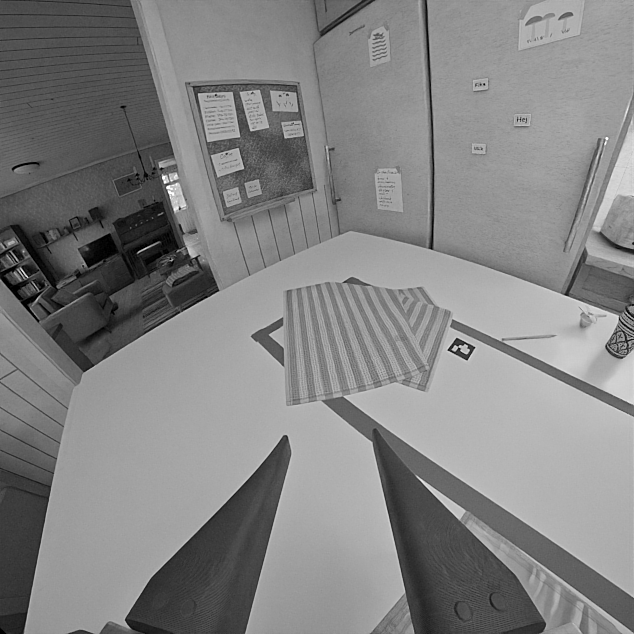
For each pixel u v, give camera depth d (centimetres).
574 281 59.9
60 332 81.9
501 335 44.6
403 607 14.1
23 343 49.0
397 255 84.0
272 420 38.0
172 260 243.7
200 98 61.9
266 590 16.8
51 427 61.5
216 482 28.7
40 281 260.6
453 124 61.2
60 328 83.2
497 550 16.2
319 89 91.3
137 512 23.6
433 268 73.0
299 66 78.9
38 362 53.9
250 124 79.7
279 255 121.2
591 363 32.0
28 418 54.3
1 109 76.8
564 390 29.8
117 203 319.5
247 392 43.6
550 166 46.0
